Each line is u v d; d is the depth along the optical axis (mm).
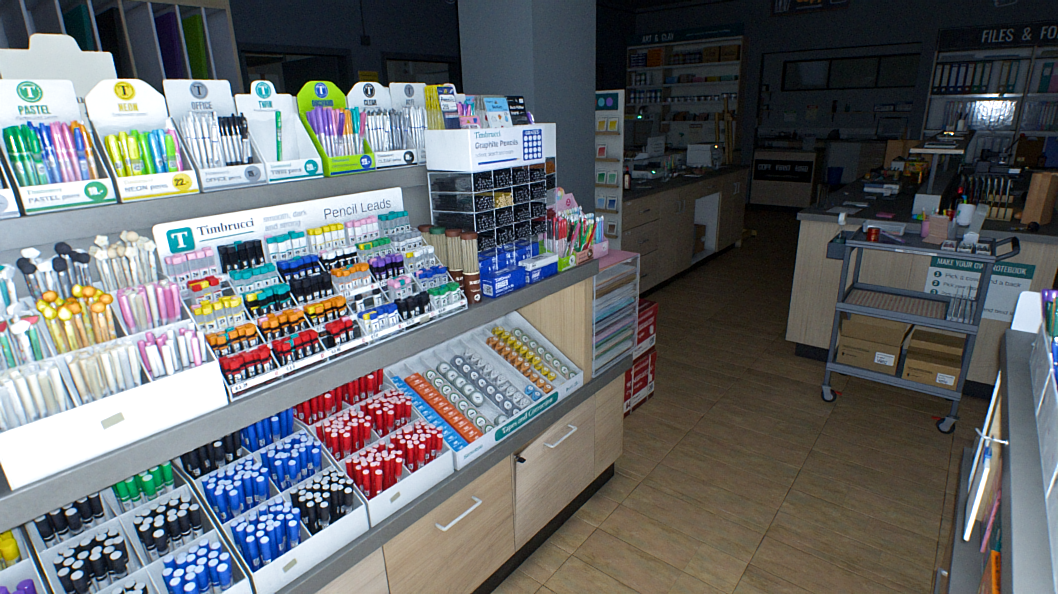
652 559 1899
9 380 738
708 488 2246
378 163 1431
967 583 1083
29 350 795
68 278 906
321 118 1304
